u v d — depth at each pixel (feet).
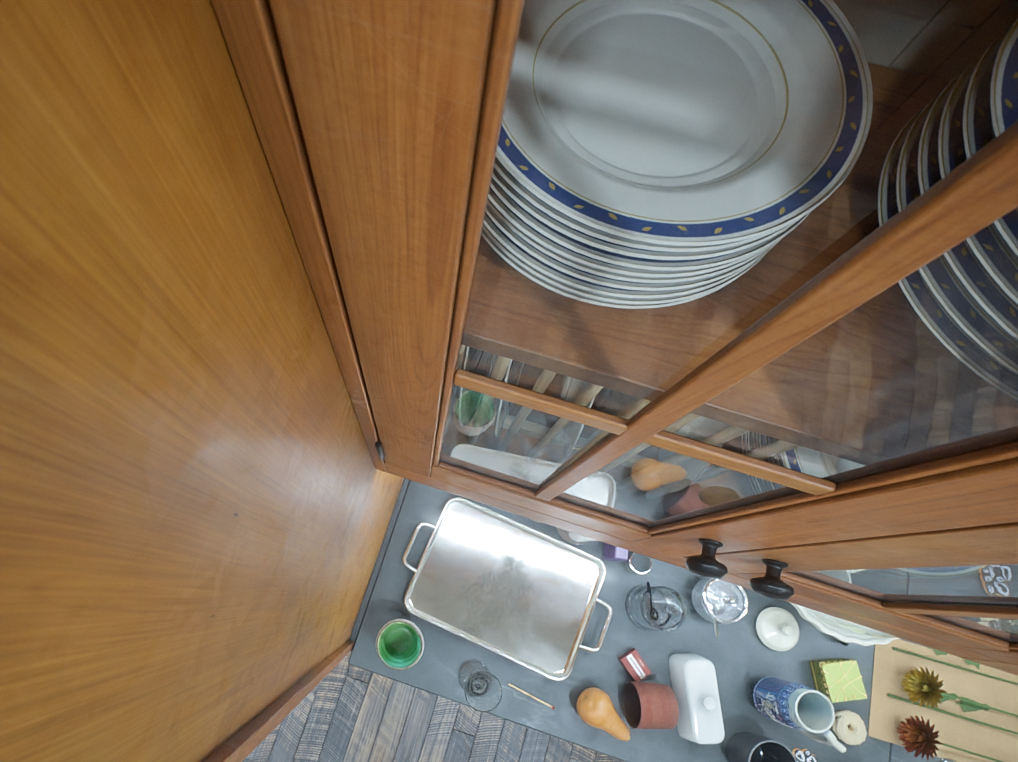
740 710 3.424
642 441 1.051
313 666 2.285
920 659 3.492
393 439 1.650
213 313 0.602
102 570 0.548
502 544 3.663
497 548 3.656
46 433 0.417
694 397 0.819
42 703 0.519
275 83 0.499
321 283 0.842
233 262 0.610
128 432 0.518
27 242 0.350
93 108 0.367
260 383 0.792
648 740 3.382
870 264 0.486
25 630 0.464
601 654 3.507
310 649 2.057
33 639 0.477
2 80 0.303
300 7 0.421
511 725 6.147
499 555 3.645
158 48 0.406
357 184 0.596
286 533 1.195
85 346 0.428
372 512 2.618
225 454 0.750
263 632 1.270
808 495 1.061
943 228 0.431
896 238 0.453
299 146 0.573
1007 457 0.710
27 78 0.316
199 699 0.970
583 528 2.021
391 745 6.098
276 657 1.500
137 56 0.389
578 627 3.530
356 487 1.924
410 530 3.707
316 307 0.926
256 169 0.596
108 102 0.377
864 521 1.056
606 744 3.377
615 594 3.600
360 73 0.460
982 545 0.983
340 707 6.196
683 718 3.327
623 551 3.435
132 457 0.537
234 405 0.729
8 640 0.447
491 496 2.003
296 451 1.075
